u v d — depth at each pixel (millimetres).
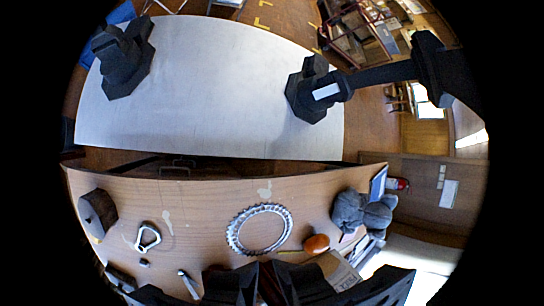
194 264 184
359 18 884
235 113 348
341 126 573
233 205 231
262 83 380
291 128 437
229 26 305
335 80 337
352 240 514
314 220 339
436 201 617
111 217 86
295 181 295
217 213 216
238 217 233
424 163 856
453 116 1504
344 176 393
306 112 454
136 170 298
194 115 296
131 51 121
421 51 53
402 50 865
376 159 1494
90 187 68
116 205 110
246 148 369
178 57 250
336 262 315
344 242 466
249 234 247
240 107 354
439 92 51
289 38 1111
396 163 1219
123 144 195
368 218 279
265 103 389
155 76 226
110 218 82
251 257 250
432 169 745
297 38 1162
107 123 156
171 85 255
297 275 53
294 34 1141
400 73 144
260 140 387
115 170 218
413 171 988
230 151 348
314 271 54
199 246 195
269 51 383
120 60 108
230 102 339
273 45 389
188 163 585
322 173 338
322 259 343
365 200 325
